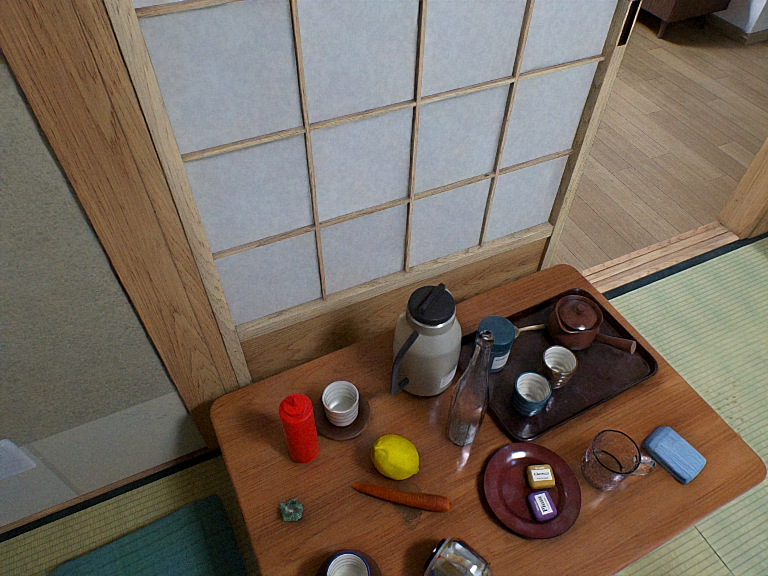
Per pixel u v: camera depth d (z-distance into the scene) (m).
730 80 2.596
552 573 0.902
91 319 0.938
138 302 0.939
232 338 1.157
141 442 1.245
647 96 2.493
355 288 1.246
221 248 1.010
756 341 1.618
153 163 0.781
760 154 1.737
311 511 0.961
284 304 1.194
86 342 0.969
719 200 2.029
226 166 0.895
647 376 1.122
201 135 0.839
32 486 1.189
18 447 1.083
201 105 0.806
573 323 1.132
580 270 1.792
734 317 1.675
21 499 1.204
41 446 1.110
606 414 1.091
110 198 0.784
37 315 0.885
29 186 0.735
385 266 1.250
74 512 1.277
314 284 1.190
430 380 1.048
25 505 1.226
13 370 0.943
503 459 1.011
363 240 1.158
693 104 2.455
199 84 0.783
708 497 0.986
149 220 0.836
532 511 0.951
